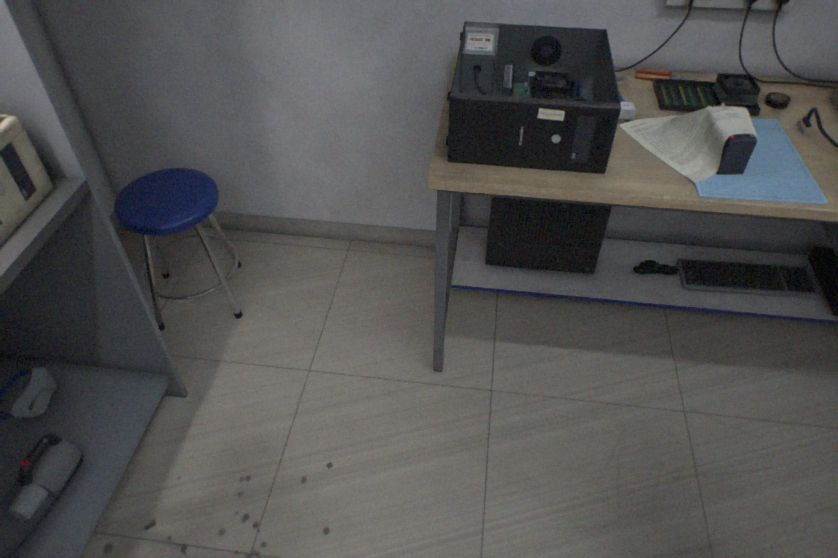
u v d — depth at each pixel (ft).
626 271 7.131
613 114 4.519
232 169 7.745
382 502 5.719
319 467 5.967
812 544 5.443
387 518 5.612
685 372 6.763
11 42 3.863
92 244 5.057
